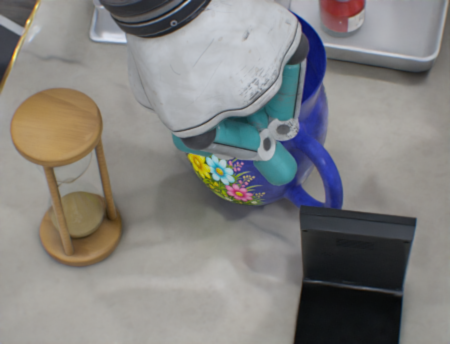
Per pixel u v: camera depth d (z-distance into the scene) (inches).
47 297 32.99
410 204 34.26
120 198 34.71
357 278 31.27
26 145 29.72
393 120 35.92
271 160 29.41
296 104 26.72
